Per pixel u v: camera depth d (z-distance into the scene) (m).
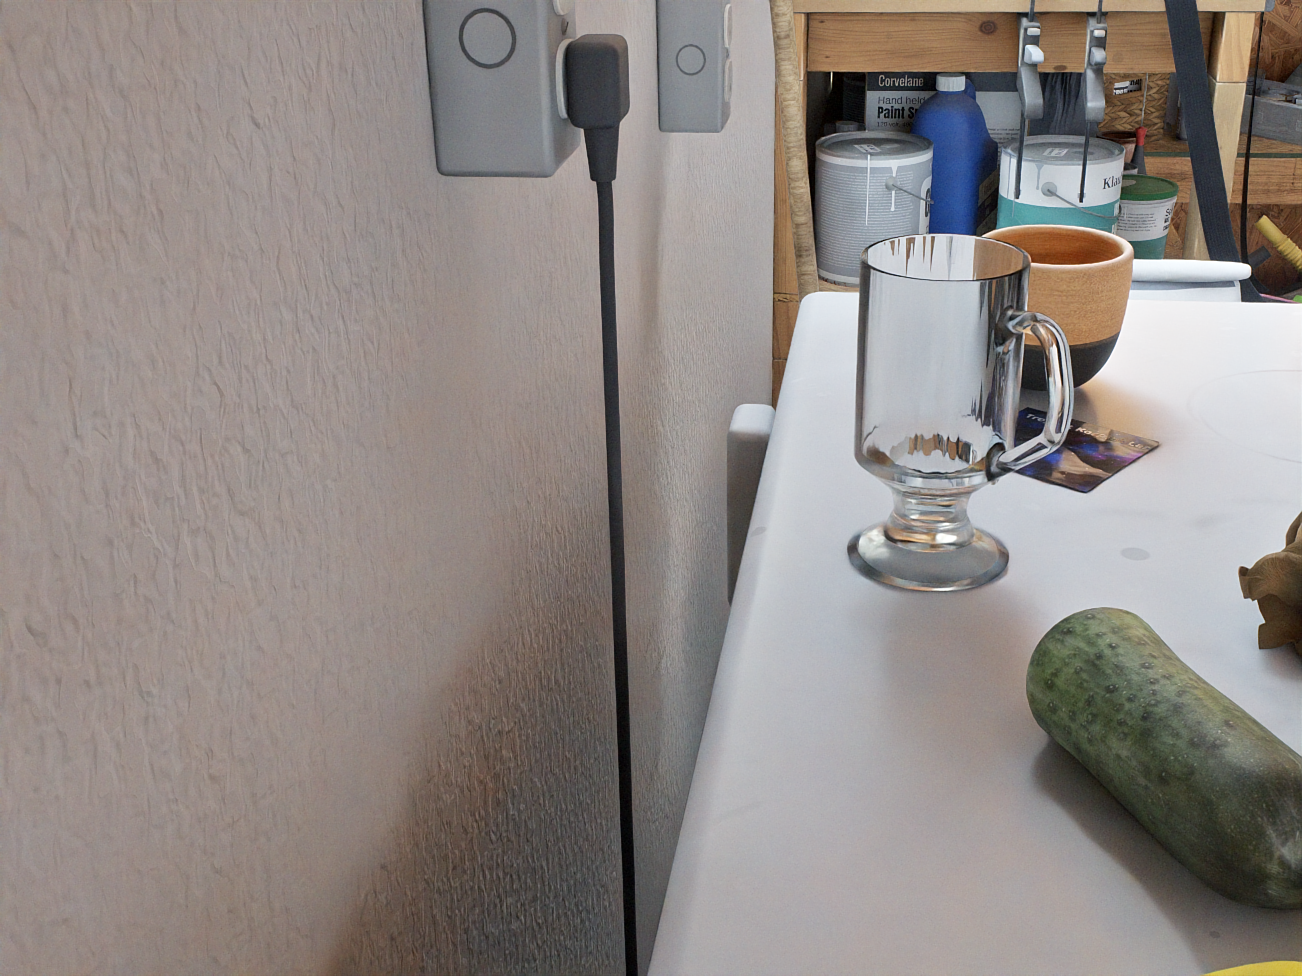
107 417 0.358
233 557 0.431
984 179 2.325
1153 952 0.482
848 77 2.723
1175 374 0.932
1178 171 2.980
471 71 0.578
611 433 0.663
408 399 0.579
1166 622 0.665
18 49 0.315
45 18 0.325
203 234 0.403
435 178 0.600
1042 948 0.485
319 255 0.484
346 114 0.501
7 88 0.312
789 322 2.238
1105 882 0.512
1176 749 0.505
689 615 1.445
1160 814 0.504
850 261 2.227
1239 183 2.971
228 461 0.424
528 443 0.773
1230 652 0.642
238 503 0.432
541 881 0.852
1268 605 0.643
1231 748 0.495
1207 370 0.937
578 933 0.967
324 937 0.517
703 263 1.427
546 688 0.842
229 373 0.422
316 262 0.482
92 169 0.346
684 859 0.532
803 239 1.783
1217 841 0.482
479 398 0.678
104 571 0.360
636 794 1.175
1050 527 0.750
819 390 0.922
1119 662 0.544
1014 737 0.590
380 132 0.535
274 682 0.464
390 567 0.567
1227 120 2.024
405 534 0.583
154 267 0.377
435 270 0.605
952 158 2.274
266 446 0.450
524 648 0.785
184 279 0.393
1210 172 2.051
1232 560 0.715
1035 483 0.796
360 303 0.523
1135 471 0.807
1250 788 0.478
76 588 0.348
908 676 0.631
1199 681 0.530
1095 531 0.745
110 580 0.363
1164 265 1.927
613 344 0.645
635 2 1.014
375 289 0.537
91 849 0.360
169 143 0.382
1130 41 2.063
